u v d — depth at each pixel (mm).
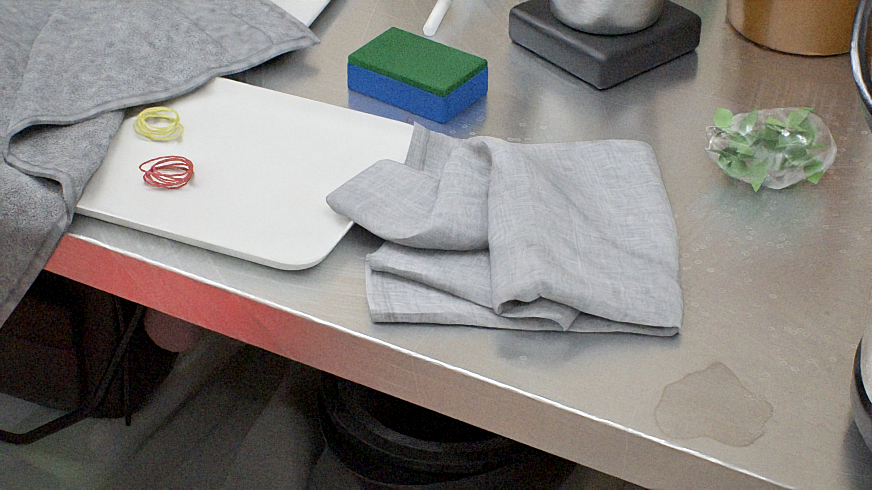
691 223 1596
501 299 1467
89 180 1630
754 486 1362
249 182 1630
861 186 1641
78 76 1715
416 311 1481
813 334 1482
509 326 1481
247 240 1564
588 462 1425
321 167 1649
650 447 1390
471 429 1901
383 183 1601
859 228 1593
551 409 1418
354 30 1841
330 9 1872
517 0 1890
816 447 1380
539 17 1793
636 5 1750
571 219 1544
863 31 1232
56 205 1579
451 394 1459
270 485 1829
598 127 1710
